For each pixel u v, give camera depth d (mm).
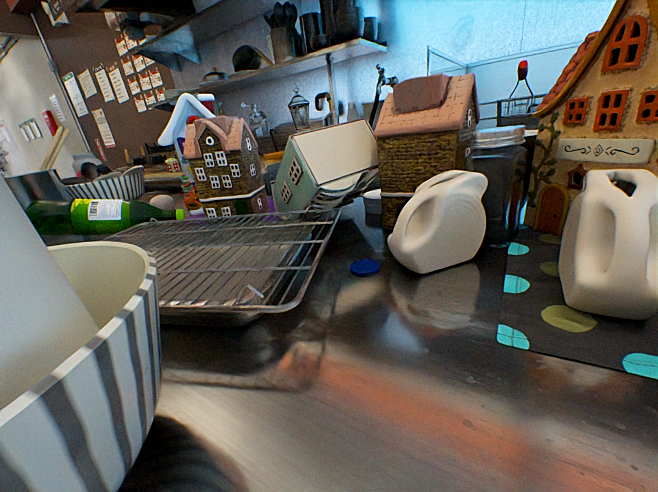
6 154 5395
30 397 61
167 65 2074
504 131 251
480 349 175
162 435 150
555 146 280
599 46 230
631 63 212
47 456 67
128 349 90
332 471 124
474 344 180
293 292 266
